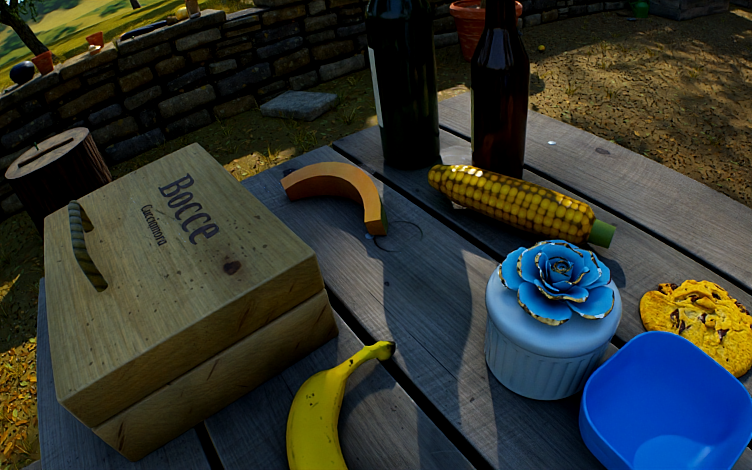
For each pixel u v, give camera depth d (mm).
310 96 2674
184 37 2348
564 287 241
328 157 566
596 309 230
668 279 333
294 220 463
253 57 2699
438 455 250
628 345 242
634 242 374
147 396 244
